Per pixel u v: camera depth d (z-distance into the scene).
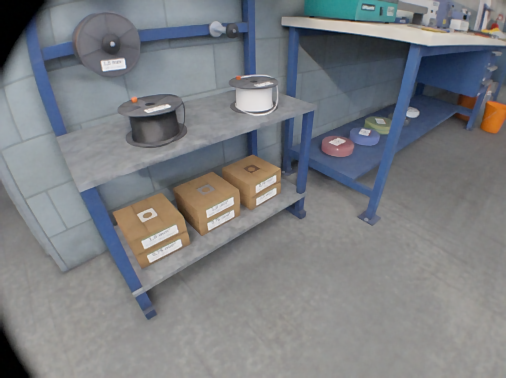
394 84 2.482
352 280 1.113
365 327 0.947
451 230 1.371
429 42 0.855
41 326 0.871
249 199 1.180
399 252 1.243
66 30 0.723
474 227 1.392
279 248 1.246
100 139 0.785
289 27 1.283
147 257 0.928
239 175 1.192
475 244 1.288
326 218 1.425
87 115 0.894
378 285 1.094
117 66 0.759
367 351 0.876
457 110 2.488
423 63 2.266
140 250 0.896
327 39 1.572
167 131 0.770
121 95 0.947
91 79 0.850
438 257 1.219
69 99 0.828
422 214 1.473
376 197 1.328
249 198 1.177
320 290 1.071
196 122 0.896
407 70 0.975
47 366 0.756
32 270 1.070
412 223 1.410
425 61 2.246
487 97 2.879
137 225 0.916
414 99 2.669
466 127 2.588
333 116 2.000
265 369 0.826
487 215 1.478
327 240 1.296
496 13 4.331
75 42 0.706
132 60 0.782
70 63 0.780
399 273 1.145
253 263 1.171
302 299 1.037
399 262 1.195
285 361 0.848
